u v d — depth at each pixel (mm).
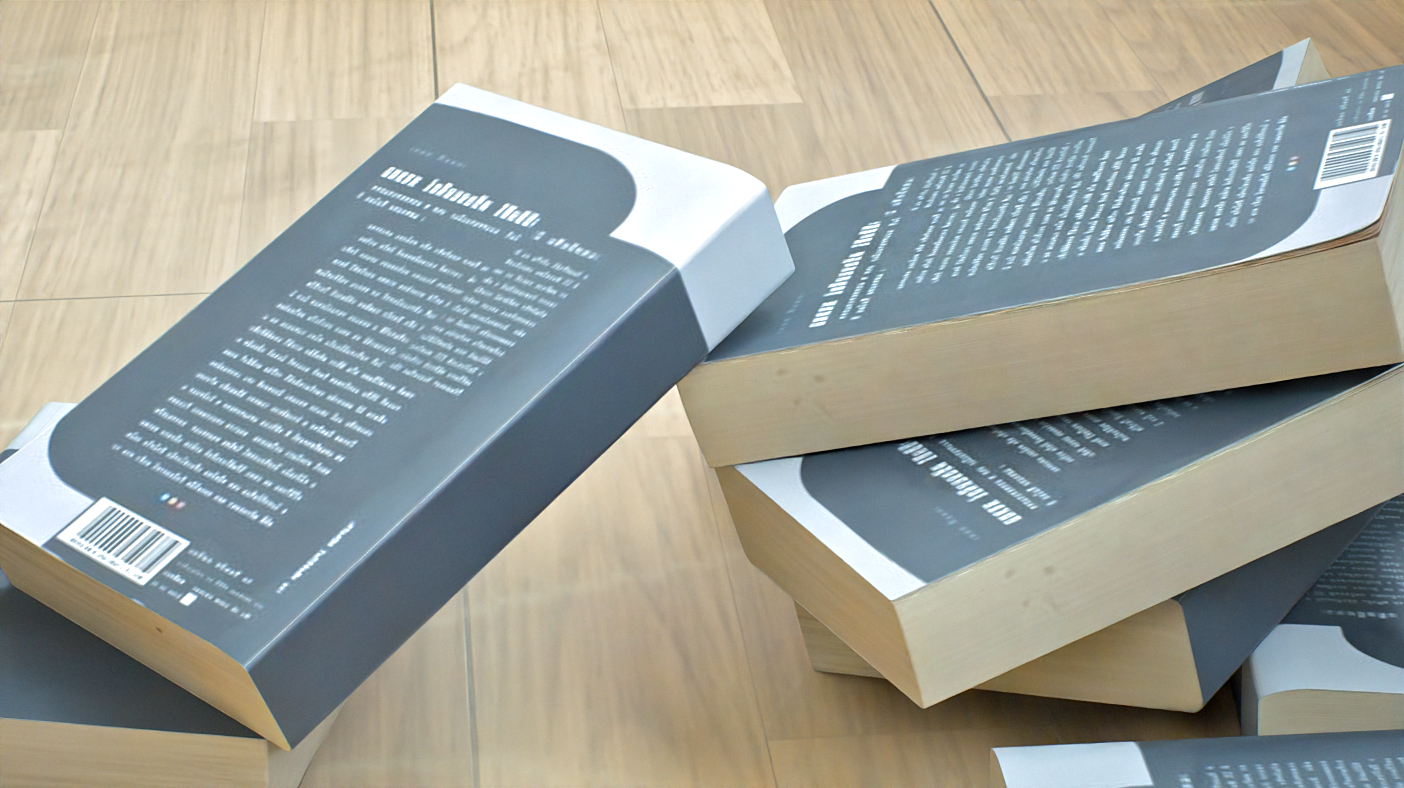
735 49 1228
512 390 682
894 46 1230
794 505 702
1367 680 692
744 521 743
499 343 696
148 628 677
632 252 705
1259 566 703
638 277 699
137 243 1033
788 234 777
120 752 678
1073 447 687
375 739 732
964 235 738
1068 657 706
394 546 664
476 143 762
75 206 1066
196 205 1066
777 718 740
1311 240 666
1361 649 706
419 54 1223
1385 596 730
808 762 721
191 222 1051
